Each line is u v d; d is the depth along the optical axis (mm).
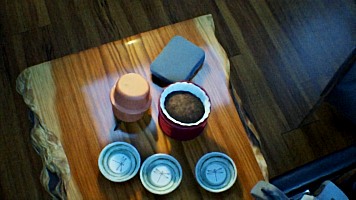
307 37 2174
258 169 1098
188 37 1235
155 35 1231
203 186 1049
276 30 2177
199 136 1123
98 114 1129
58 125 1111
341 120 2007
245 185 1080
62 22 2120
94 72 1175
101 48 1205
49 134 1104
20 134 1886
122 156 1081
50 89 1148
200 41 1233
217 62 1210
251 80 2059
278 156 1921
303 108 2019
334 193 823
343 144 1961
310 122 1994
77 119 1120
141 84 1062
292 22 2203
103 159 1070
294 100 2032
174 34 1237
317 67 2110
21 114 1923
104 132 1111
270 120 1985
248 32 2162
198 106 1072
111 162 1073
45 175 1094
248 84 2050
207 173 1078
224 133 1130
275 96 2034
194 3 2210
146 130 1121
